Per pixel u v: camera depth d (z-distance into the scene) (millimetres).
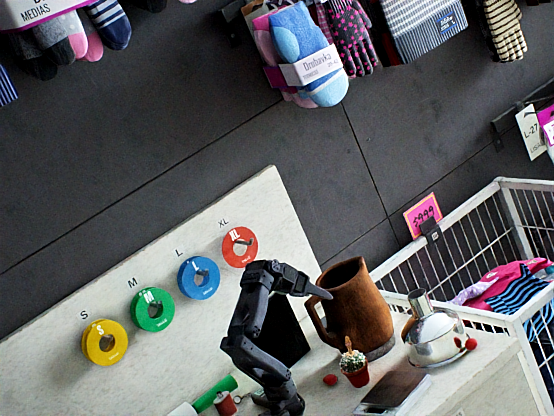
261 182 2596
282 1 2616
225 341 2125
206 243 2530
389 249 2828
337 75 2484
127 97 2426
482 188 2978
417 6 2645
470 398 2215
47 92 2331
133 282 2441
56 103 2343
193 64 2505
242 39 2567
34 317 2347
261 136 2610
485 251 2998
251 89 2587
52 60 2178
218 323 2560
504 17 2879
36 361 2336
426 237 2826
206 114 2530
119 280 2424
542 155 3086
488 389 2239
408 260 2862
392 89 2801
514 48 2909
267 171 2603
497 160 3000
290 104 2646
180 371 2516
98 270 2416
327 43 2463
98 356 2357
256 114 2602
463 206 2895
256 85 2594
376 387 2243
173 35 2475
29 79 2309
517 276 2698
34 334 2330
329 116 2706
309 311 2340
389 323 2381
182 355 2516
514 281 2650
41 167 2334
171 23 2470
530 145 3000
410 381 2214
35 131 2323
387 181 2811
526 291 2610
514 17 2898
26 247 2328
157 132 2469
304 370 2465
